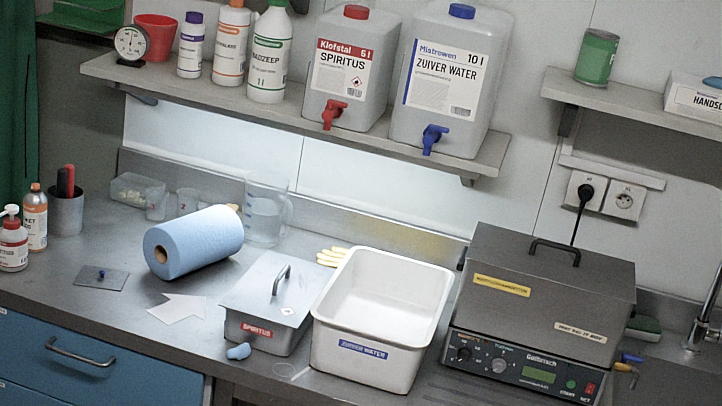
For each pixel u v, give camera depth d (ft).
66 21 7.067
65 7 7.268
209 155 7.439
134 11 7.133
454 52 5.721
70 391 6.003
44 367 5.988
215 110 6.435
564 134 6.436
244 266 6.662
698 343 6.518
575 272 5.557
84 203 7.155
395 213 7.170
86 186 7.916
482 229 5.918
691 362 6.430
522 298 5.501
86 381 5.923
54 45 7.467
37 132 7.769
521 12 6.307
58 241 6.524
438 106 5.887
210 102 6.329
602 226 6.734
